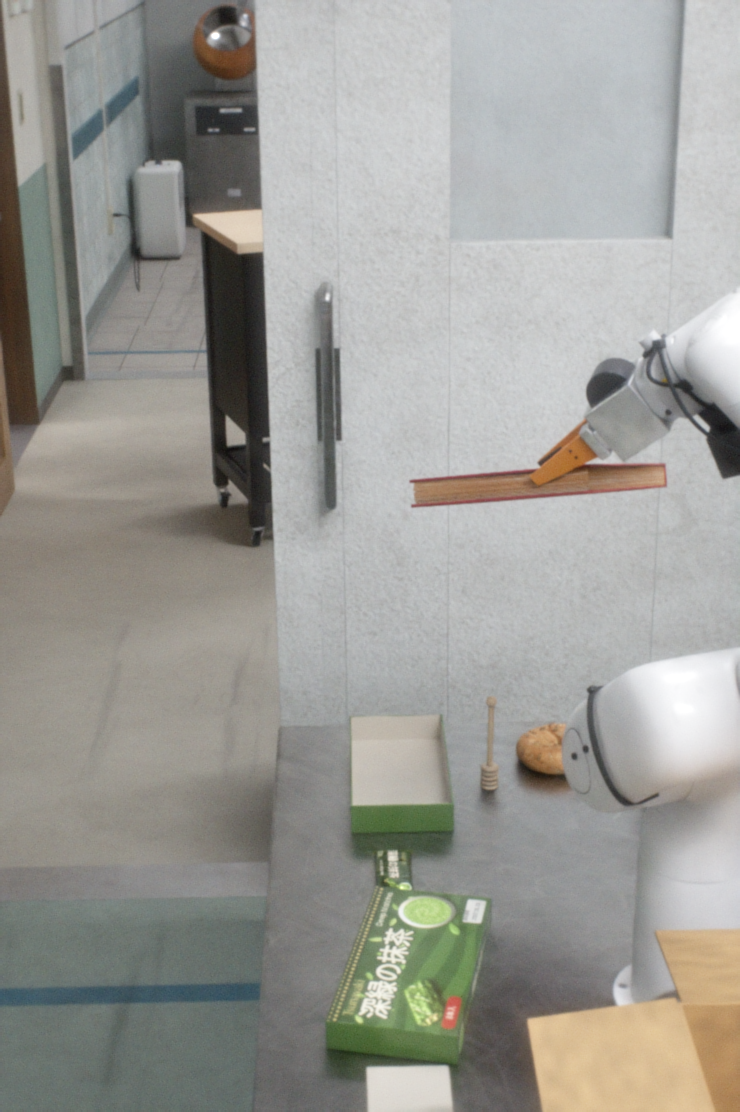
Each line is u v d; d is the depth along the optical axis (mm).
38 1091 2702
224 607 4526
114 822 3483
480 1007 1508
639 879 1454
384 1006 1463
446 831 1791
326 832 1792
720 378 1439
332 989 1536
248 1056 2777
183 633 4370
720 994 1241
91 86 7535
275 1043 1465
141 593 4624
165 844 3400
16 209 5821
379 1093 1400
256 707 3968
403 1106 1384
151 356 6997
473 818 1816
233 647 4285
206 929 3119
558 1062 1185
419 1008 1460
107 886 3255
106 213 7941
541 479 1667
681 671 1263
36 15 6162
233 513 5212
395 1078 1417
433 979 1499
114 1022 2865
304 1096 1400
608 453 1613
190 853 3367
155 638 4343
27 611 4517
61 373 6598
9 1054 2789
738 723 1252
